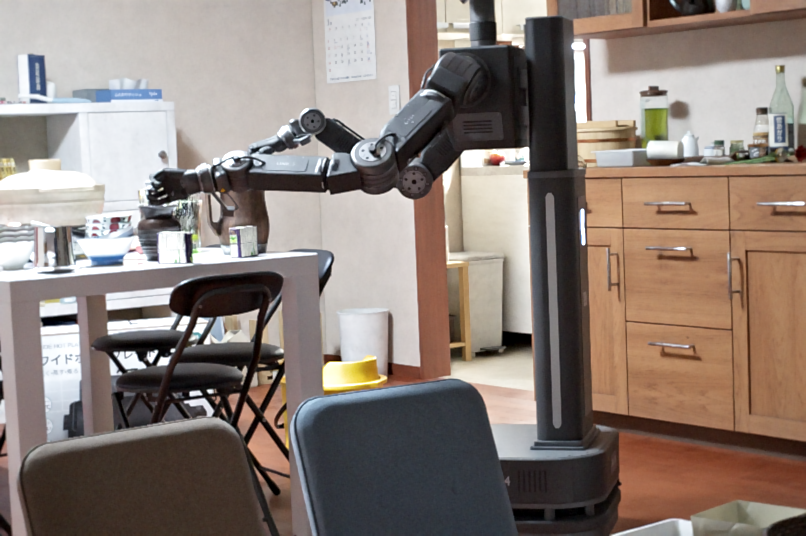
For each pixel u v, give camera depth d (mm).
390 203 6600
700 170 4692
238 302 3551
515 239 7204
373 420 3079
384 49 6551
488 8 3653
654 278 4885
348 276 6880
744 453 4706
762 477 4363
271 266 3772
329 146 3922
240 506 2837
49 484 2625
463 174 7461
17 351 3383
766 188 4510
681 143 4927
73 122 5990
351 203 6821
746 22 4949
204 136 6636
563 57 3555
